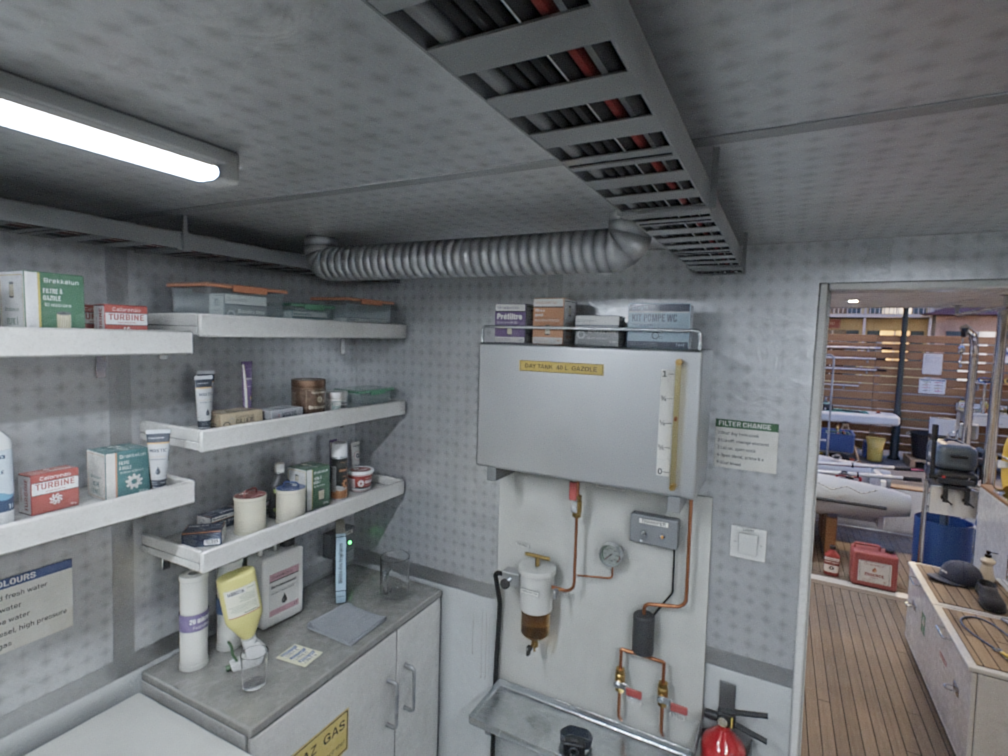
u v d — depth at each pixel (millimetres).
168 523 1430
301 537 1833
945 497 3810
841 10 403
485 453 1523
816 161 732
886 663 3095
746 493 1403
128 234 1114
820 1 393
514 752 1775
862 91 529
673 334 1293
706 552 1445
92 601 1286
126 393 1320
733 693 1441
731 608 1436
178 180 921
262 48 478
